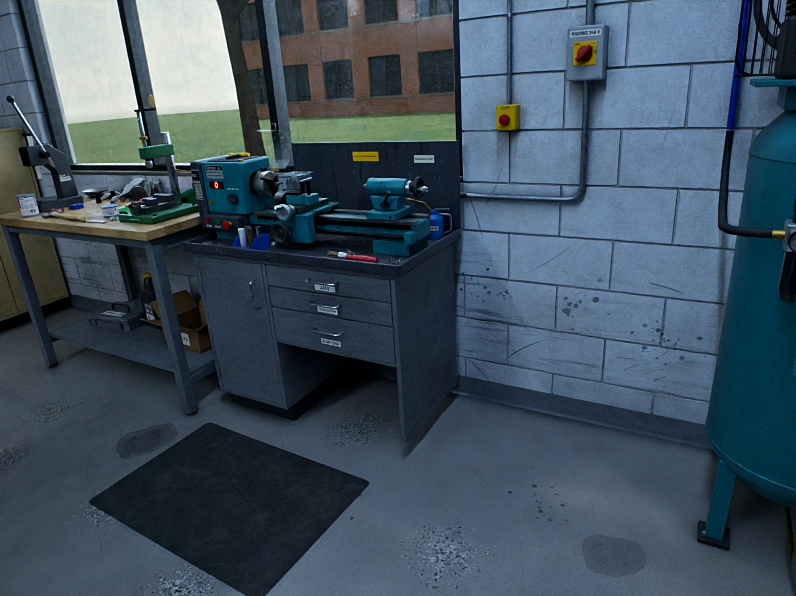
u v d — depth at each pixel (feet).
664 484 6.349
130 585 5.458
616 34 5.857
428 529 5.956
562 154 6.572
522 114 6.641
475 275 7.736
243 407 8.560
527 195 6.880
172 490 6.758
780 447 4.610
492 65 6.613
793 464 4.573
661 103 5.875
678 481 6.377
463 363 8.321
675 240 6.279
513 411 7.992
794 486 4.620
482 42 6.576
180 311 9.646
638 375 7.043
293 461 7.170
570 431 7.446
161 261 7.595
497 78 6.638
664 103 5.861
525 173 6.872
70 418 8.539
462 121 7.039
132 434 8.026
